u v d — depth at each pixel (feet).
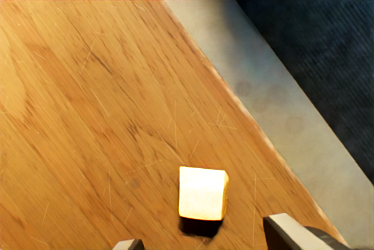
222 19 3.519
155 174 0.744
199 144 0.723
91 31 0.719
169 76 0.712
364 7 3.328
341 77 3.440
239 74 3.573
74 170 0.766
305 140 3.583
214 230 0.745
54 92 0.747
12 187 0.790
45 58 0.739
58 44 0.731
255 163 0.714
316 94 3.495
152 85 0.718
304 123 3.561
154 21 0.700
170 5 3.563
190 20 3.559
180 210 0.670
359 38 3.372
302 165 3.621
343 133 3.515
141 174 0.748
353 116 3.480
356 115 3.472
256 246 0.738
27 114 0.761
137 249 0.281
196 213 0.663
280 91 3.546
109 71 0.725
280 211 0.722
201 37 3.569
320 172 3.609
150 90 0.720
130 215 0.764
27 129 0.766
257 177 0.718
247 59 3.543
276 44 3.476
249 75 3.562
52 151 0.766
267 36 3.481
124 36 0.712
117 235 0.774
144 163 0.744
